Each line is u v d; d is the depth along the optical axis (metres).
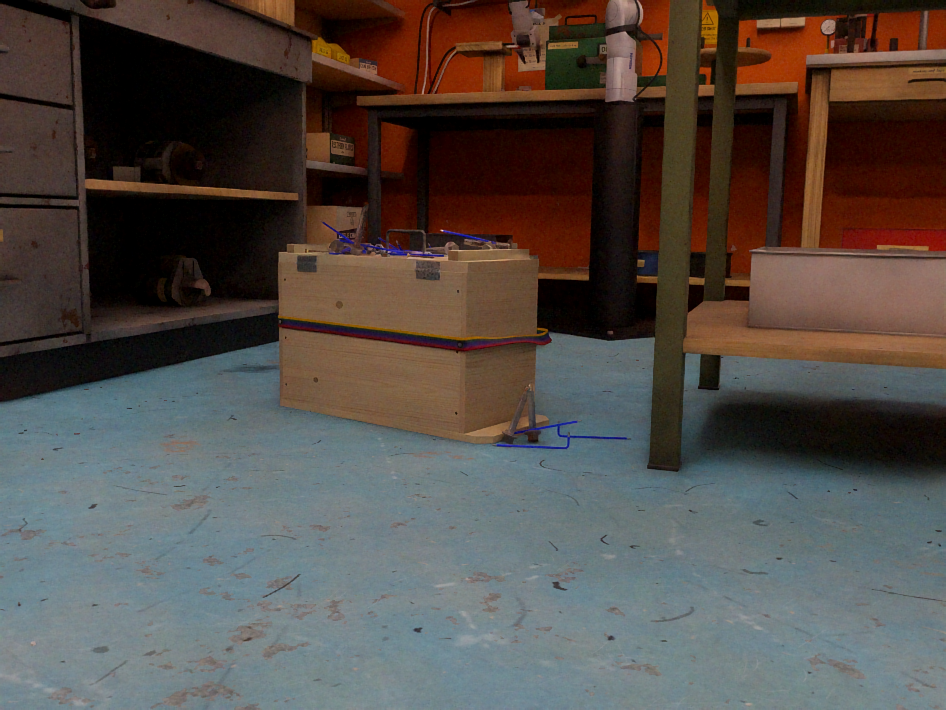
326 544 0.988
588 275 3.217
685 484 1.240
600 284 3.023
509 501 1.151
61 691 0.674
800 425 1.622
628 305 3.029
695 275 3.188
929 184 3.323
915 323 1.358
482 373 1.486
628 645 0.763
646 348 2.602
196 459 1.327
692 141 1.243
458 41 3.846
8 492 1.154
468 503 1.141
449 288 1.449
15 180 1.670
